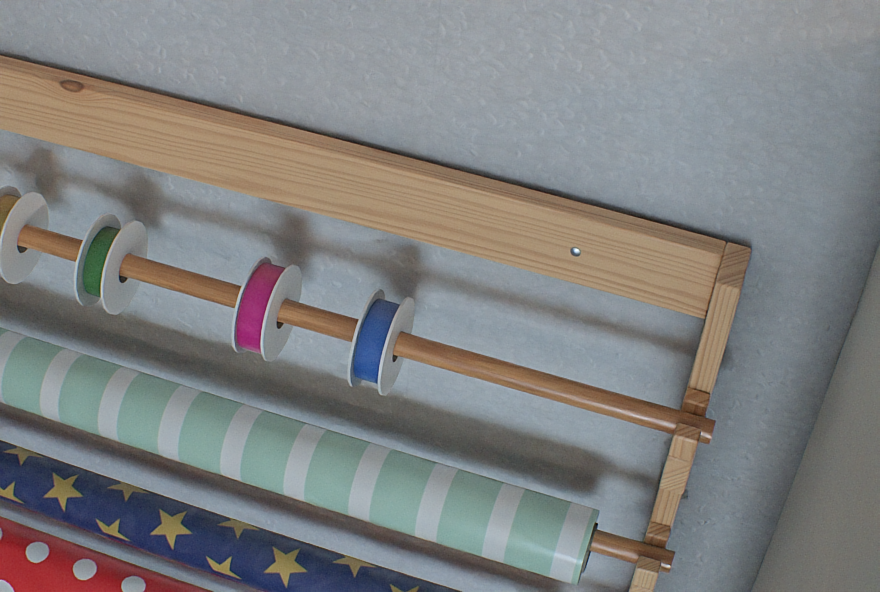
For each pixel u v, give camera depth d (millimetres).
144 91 1067
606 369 1107
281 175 1056
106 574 1377
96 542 1496
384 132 1030
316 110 1037
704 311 1010
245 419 1157
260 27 1005
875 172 920
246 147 1049
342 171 1035
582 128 974
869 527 639
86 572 1377
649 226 992
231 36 1018
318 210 1066
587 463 1180
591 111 963
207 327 1222
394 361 1054
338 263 1126
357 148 1033
